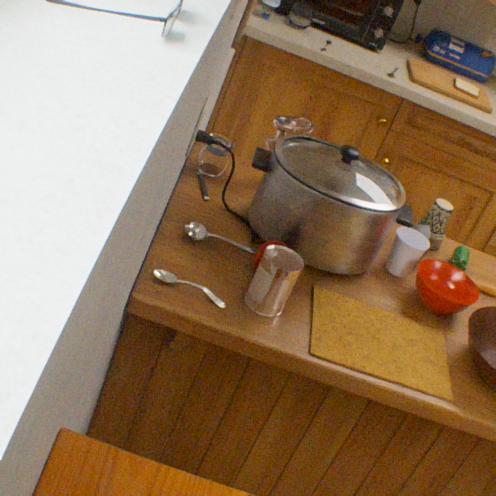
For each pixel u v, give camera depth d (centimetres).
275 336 159.8
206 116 252.7
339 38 325.1
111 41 88.3
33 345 49.6
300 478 206.4
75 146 69.0
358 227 174.9
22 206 60.1
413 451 197.8
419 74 317.7
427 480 202.1
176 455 207.3
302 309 169.6
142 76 83.9
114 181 66.8
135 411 201.6
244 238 182.9
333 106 317.8
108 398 200.6
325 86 314.9
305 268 181.8
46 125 70.1
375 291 184.0
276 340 159.0
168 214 180.3
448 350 175.5
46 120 70.8
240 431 200.7
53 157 66.6
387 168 327.6
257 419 198.1
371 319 173.9
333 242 176.6
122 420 203.6
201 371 192.8
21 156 65.1
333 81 312.7
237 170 205.7
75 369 78.3
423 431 194.3
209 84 163.3
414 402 159.5
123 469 84.1
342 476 204.4
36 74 76.8
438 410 159.9
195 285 160.8
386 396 159.6
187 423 201.4
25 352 48.9
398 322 176.4
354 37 323.3
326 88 315.2
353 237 176.2
